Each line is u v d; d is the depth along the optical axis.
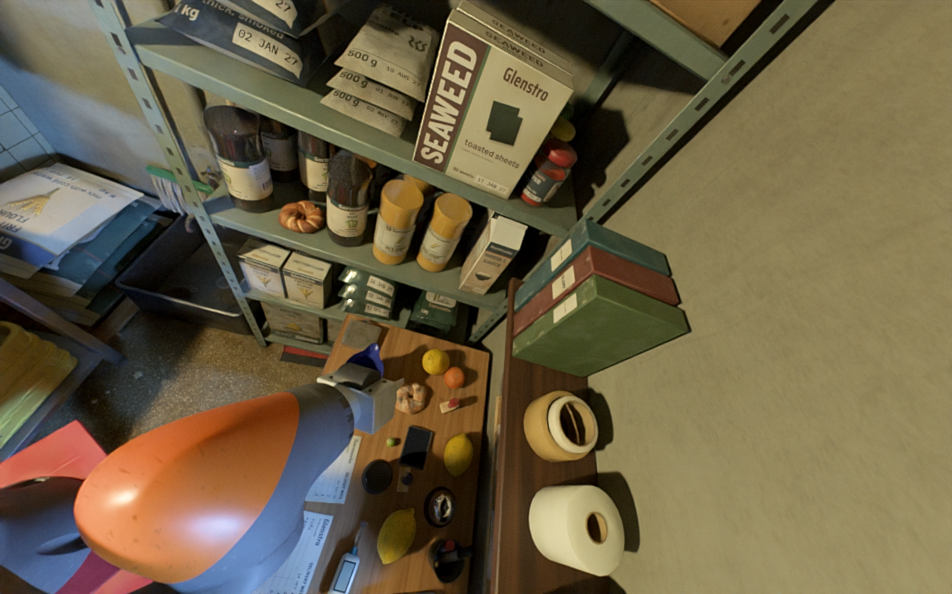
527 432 0.458
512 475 0.427
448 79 0.473
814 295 0.300
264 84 0.542
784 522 0.272
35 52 0.940
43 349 0.965
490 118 0.515
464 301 0.967
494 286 1.023
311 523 0.651
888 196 0.273
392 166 0.599
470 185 0.626
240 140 0.651
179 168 0.656
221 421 0.260
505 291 1.031
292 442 0.288
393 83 0.519
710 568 0.311
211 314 1.275
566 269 0.442
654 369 0.443
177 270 1.443
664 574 0.349
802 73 0.376
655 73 0.667
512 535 0.390
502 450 0.442
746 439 0.316
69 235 1.059
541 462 0.453
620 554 0.348
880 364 0.248
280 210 0.855
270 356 1.479
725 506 0.315
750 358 0.335
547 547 0.372
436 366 0.862
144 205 1.300
